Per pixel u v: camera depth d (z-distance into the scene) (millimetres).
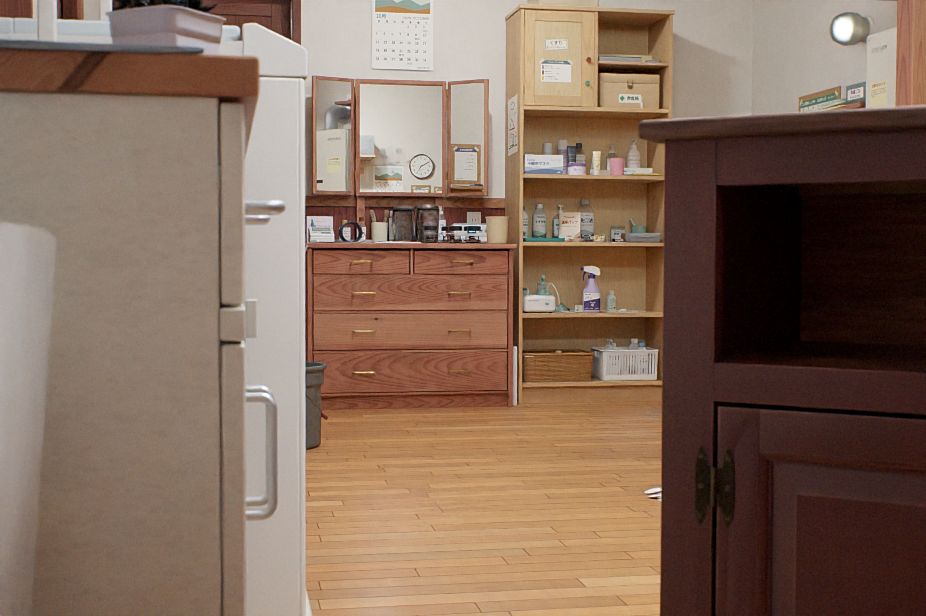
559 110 6024
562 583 2740
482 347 5896
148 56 918
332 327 5763
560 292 6374
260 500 1360
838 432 1171
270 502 1289
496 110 6299
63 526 929
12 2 3610
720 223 1236
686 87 6475
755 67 6493
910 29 4108
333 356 5770
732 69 6516
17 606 742
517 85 6025
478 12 6261
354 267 5770
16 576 730
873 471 1165
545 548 3066
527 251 6333
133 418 935
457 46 6249
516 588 2697
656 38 6277
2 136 909
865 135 1149
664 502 1262
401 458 4420
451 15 6237
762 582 1216
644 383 6152
